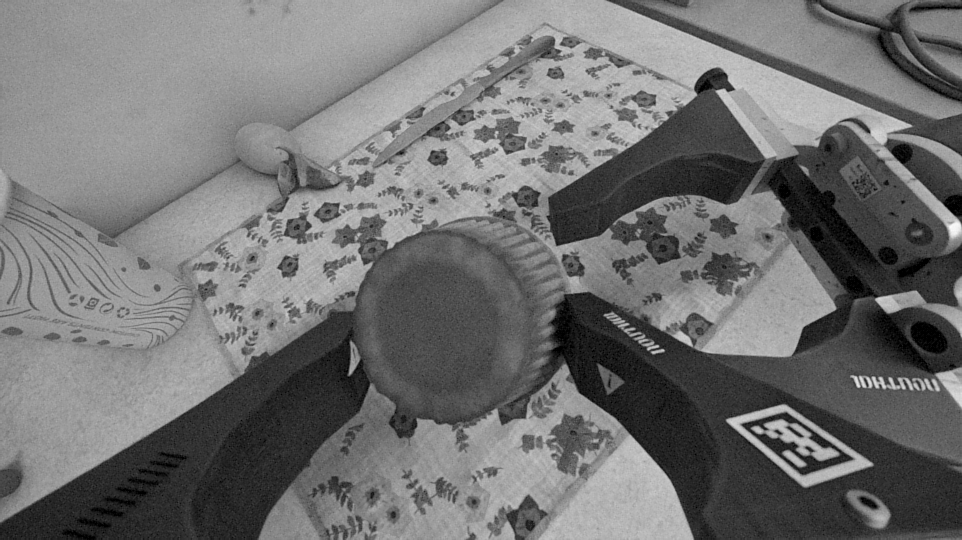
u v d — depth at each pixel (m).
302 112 0.321
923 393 0.083
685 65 0.312
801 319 0.203
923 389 0.083
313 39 0.289
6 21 0.185
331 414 0.096
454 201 0.263
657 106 0.291
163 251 0.266
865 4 0.362
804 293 0.210
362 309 0.103
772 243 0.225
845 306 0.098
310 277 0.243
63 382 0.224
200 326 0.234
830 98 0.280
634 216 0.244
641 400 0.083
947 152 0.093
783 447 0.055
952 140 0.095
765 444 0.056
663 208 0.245
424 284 0.097
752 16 0.368
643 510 0.168
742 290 0.213
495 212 0.255
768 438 0.057
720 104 0.137
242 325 0.231
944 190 0.093
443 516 0.173
